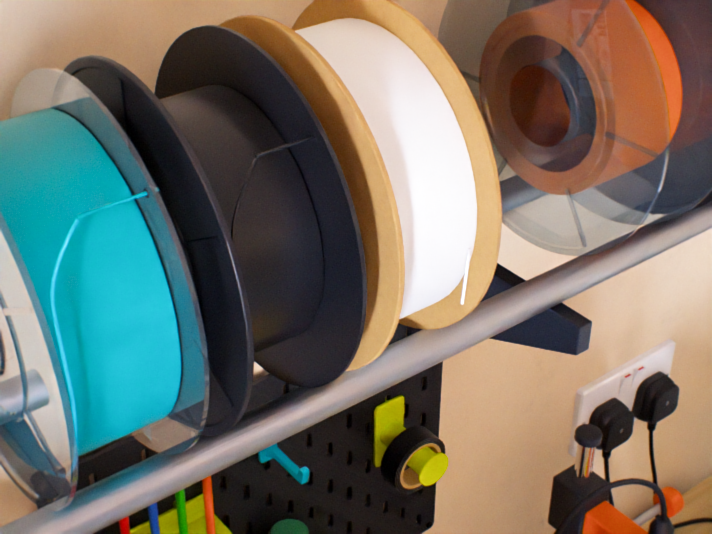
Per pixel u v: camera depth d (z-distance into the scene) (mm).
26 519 548
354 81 575
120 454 797
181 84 630
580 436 1013
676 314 1226
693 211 795
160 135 521
